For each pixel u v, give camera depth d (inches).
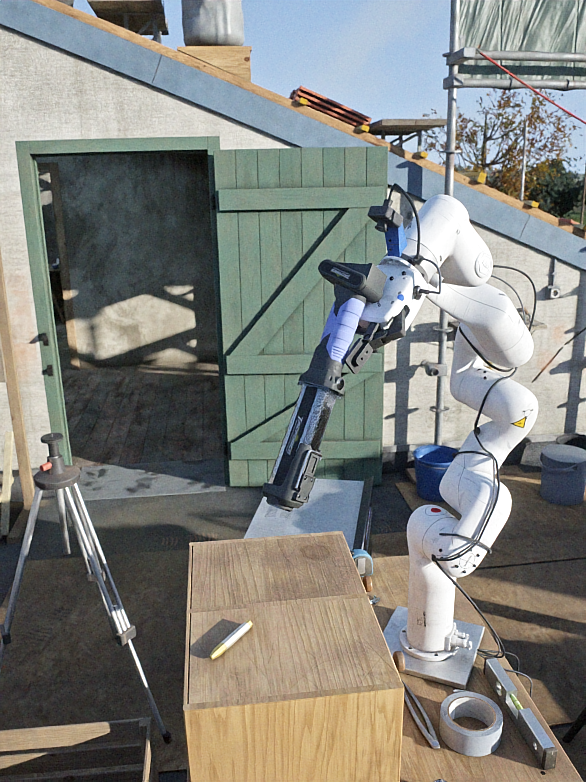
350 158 141.03
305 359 152.85
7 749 76.07
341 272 36.28
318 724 35.54
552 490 151.08
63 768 77.78
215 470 174.16
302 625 40.86
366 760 36.69
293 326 151.78
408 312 36.55
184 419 212.99
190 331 276.43
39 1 132.19
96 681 99.37
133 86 137.76
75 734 76.56
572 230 159.63
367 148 140.37
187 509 153.67
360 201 142.52
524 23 143.36
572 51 145.74
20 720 91.86
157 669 101.82
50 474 83.73
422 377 164.25
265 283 149.04
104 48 134.20
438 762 44.72
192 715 34.37
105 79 136.71
